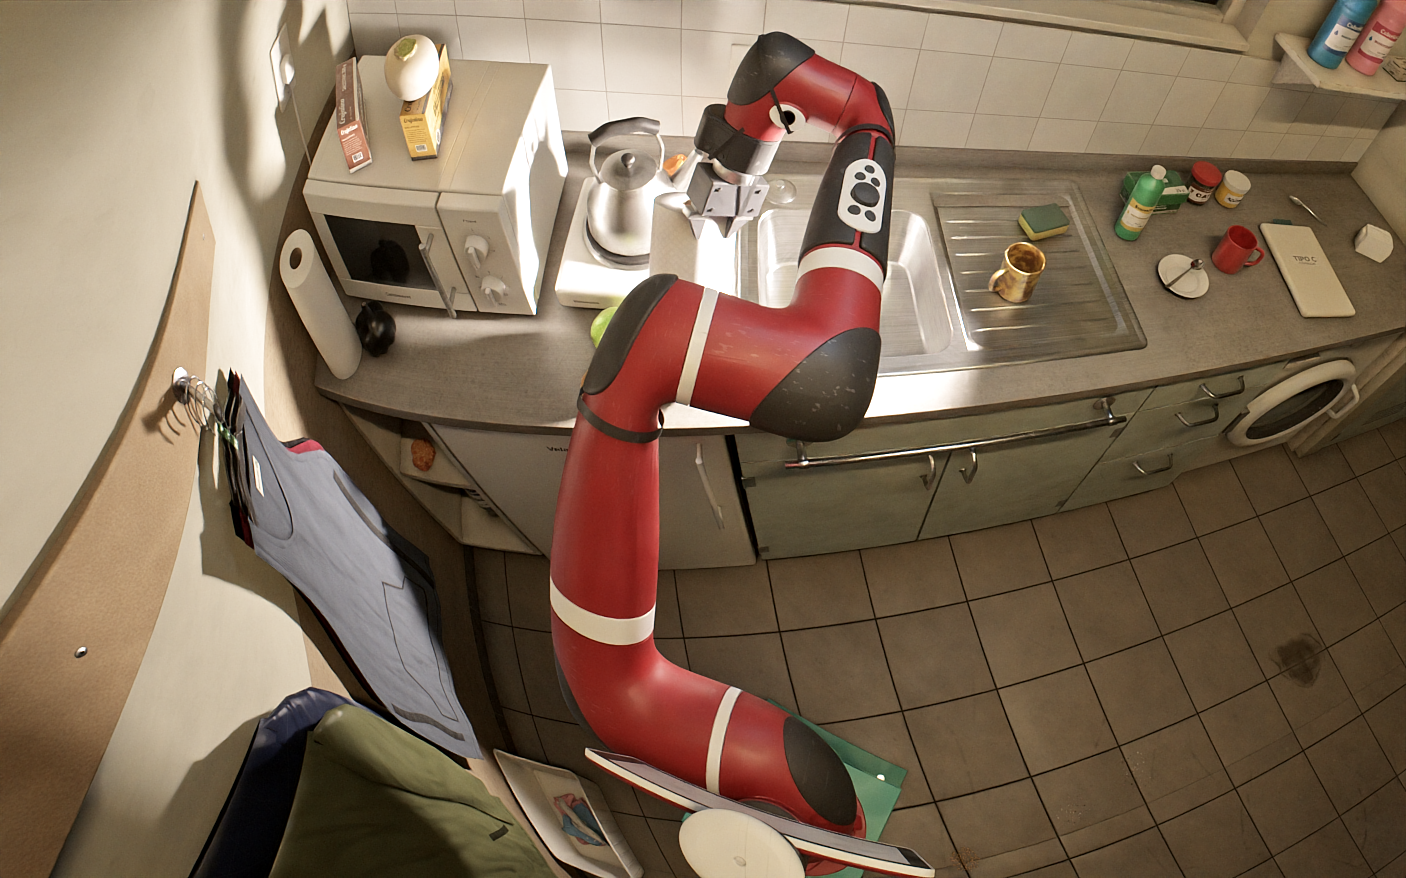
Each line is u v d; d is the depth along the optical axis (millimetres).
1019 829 1062
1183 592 1759
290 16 362
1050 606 1586
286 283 311
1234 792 1297
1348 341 1580
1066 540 1761
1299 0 1591
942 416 1047
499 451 690
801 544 1279
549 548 931
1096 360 1242
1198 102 1681
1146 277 1469
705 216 766
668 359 428
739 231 1101
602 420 390
